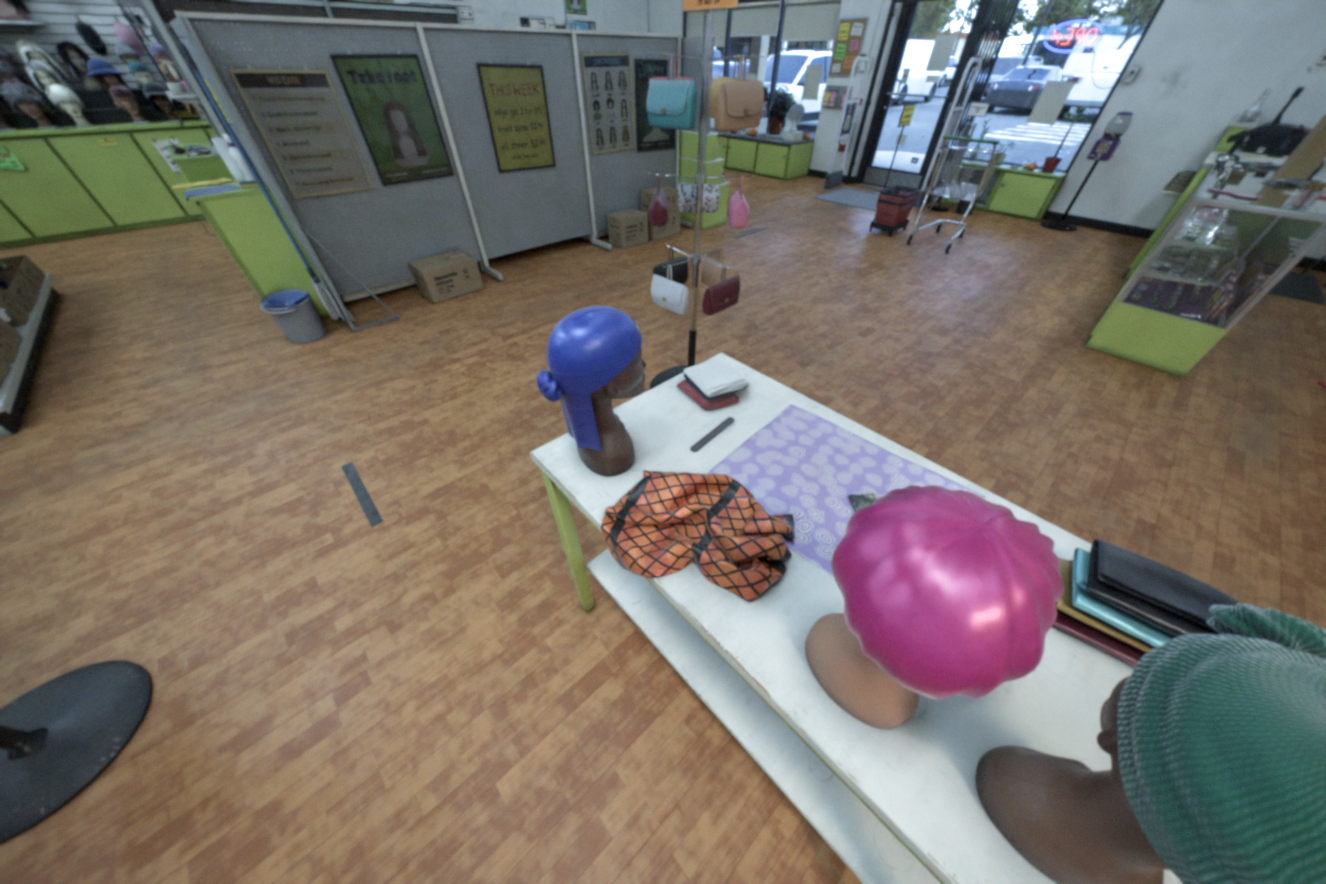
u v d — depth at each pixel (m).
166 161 4.624
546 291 3.632
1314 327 3.275
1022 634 0.362
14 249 4.256
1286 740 0.299
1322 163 2.935
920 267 4.130
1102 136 4.755
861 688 0.572
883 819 0.553
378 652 1.441
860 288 3.743
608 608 1.563
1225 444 2.265
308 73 2.581
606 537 0.860
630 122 4.116
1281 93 3.881
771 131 6.990
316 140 2.749
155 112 4.622
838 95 6.382
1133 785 0.361
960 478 0.972
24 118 4.140
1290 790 0.285
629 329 0.794
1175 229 2.491
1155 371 2.790
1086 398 2.561
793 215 5.432
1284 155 3.613
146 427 2.283
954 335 3.126
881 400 2.526
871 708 0.578
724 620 0.723
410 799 1.159
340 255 3.130
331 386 2.577
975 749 0.591
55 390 2.520
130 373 2.659
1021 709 0.628
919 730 0.608
